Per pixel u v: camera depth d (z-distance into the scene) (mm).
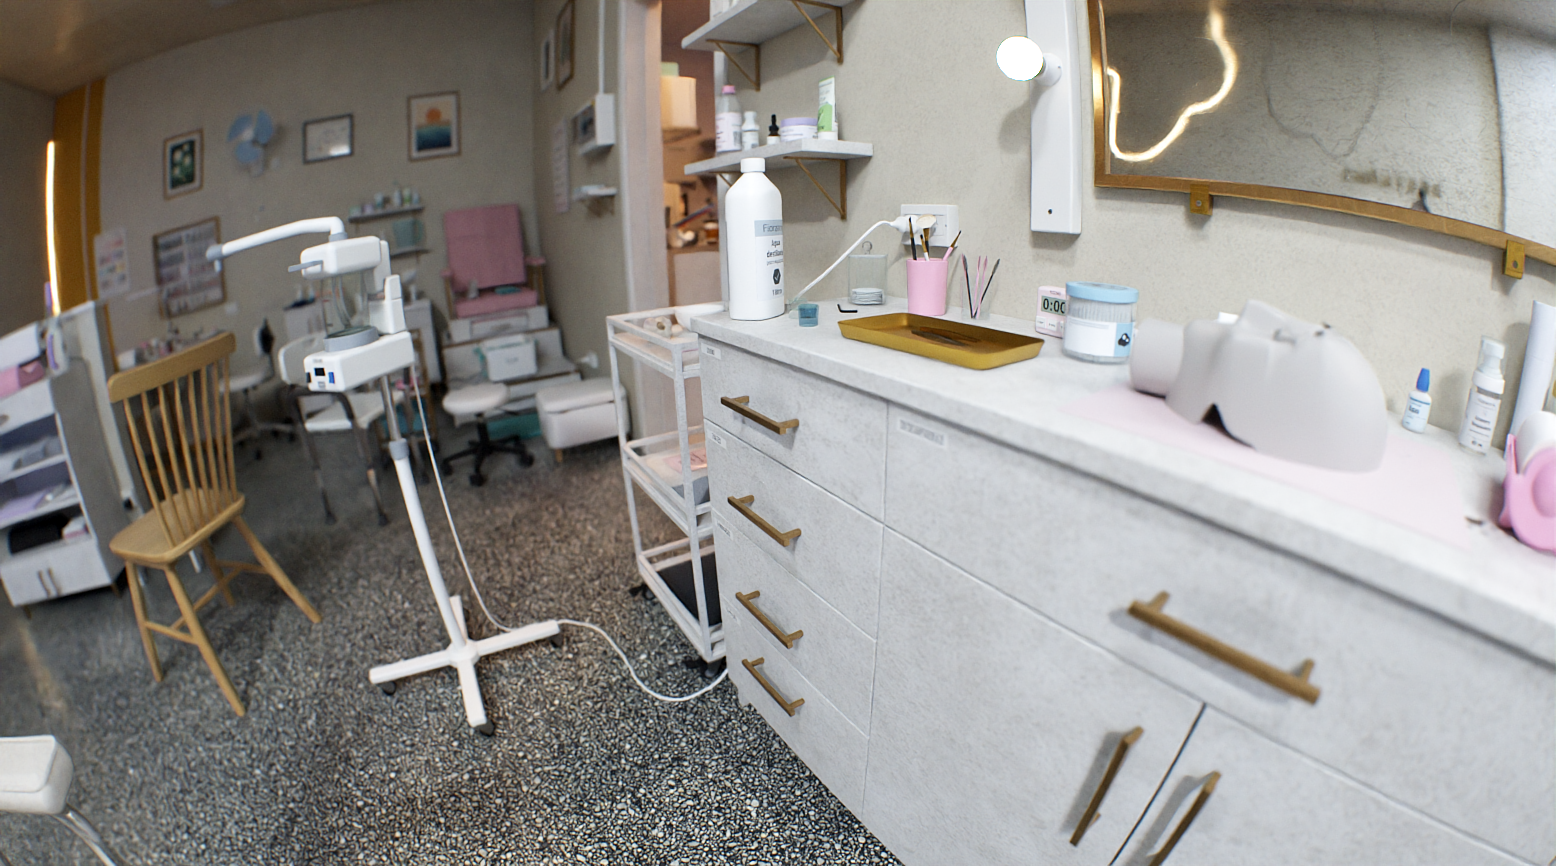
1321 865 232
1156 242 671
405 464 1070
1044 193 766
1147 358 466
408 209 3516
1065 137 711
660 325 1266
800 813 950
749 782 1024
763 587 948
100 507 1141
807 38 1163
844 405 667
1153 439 394
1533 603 124
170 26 1681
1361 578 232
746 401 854
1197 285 635
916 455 582
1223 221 583
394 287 975
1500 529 194
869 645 718
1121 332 589
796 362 710
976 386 536
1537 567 145
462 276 3732
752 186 827
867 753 780
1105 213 726
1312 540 261
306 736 946
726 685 1295
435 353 3651
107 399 1243
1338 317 479
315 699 1066
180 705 867
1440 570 184
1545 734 91
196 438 950
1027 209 835
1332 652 254
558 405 2493
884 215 1104
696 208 4892
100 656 862
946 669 599
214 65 2263
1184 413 430
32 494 922
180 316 2644
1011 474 484
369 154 3274
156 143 2144
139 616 869
